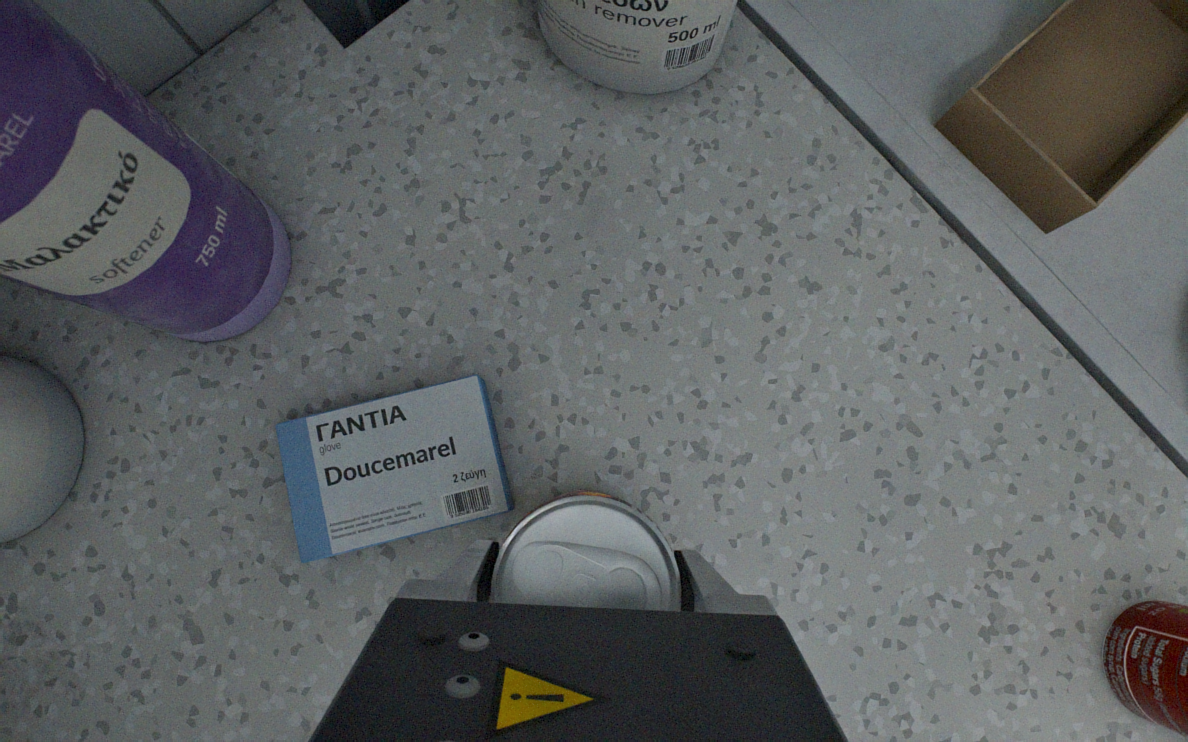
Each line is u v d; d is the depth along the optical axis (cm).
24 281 22.5
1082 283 33.4
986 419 32.4
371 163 34.4
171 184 23.5
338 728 11.2
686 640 14.4
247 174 34.4
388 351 33.0
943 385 32.7
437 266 33.6
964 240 34.6
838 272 33.5
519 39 35.4
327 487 30.1
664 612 15.5
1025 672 30.7
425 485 30.1
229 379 32.8
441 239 33.8
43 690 30.7
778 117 34.7
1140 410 32.5
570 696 12.3
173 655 30.9
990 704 30.5
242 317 31.6
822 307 33.2
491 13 35.6
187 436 32.4
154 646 31.0
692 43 31.0
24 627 31.1
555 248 33.7
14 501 28.8
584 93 34.9
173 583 31.4
